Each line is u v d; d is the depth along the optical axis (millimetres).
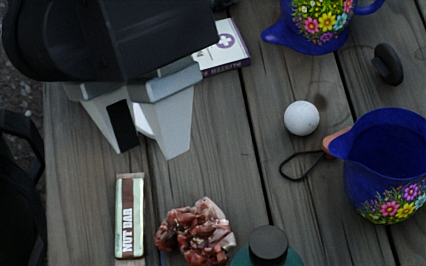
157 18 439
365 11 1163
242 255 805
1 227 1643
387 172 1031
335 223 1005
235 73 1143
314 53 1152
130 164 1063
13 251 1719
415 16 1192
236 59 1133
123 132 515
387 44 1089
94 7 425
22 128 1679
